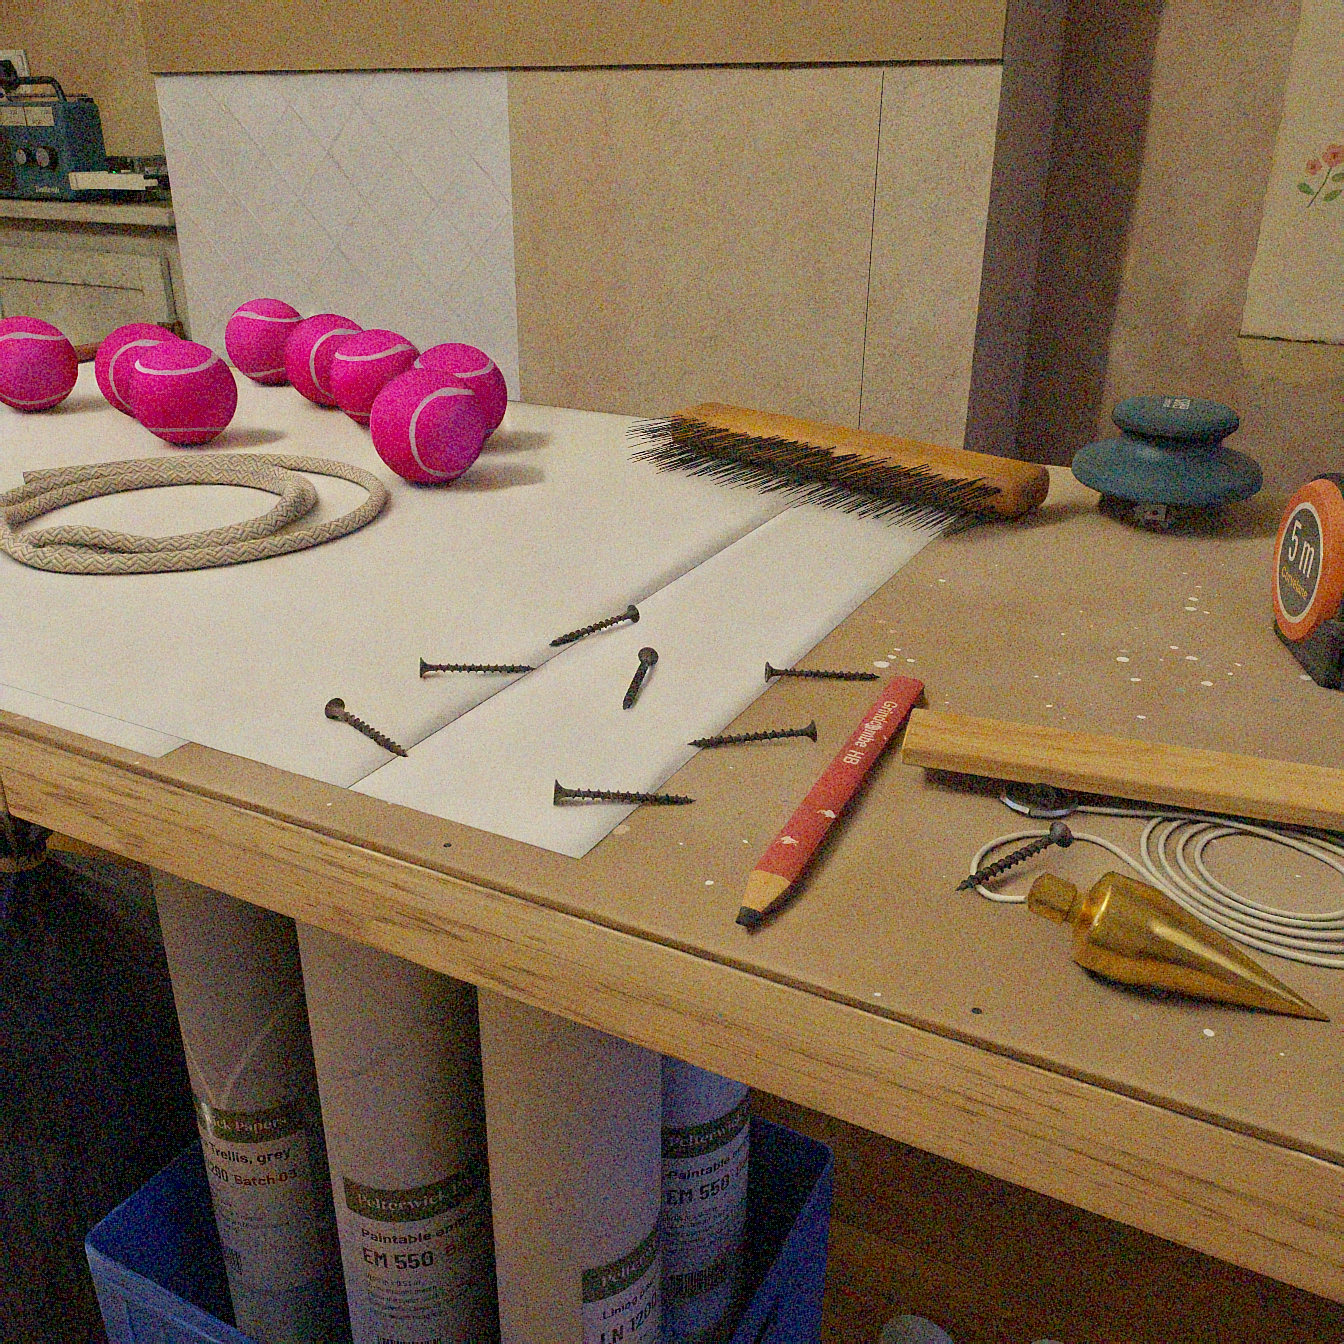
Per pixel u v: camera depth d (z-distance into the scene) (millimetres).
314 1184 851
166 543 602
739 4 1506
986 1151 307
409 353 845
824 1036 319
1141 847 371
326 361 898
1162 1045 294
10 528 655
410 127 1794
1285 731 446
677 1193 817
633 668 493
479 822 384
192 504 698
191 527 659
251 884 411
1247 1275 1113
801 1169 951
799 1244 874
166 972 958
